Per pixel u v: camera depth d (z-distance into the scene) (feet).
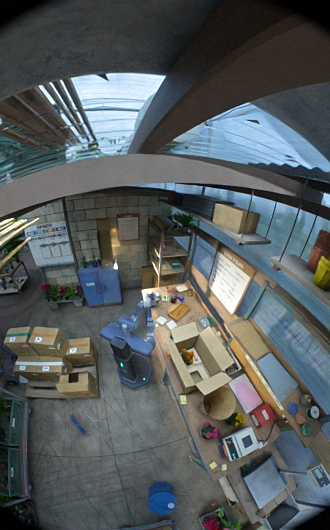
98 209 7.862
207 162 0.998
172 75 0.212
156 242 8.244
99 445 3.074
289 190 1.387
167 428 4.052
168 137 0.519
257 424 2.272
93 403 4.624
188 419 2.768
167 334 5.310
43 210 6.677
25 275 11.878
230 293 4.913
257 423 2.284
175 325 5.595
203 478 2.068
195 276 7.438
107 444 3.182
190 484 1.892
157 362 6.853
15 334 4.222
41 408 3.669
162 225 6.840
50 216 7.022
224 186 4.344
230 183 1.153
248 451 1.561
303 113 0.292
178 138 1.373
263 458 1.686
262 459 1.667
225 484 1.569
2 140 0.493
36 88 0.226
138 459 2.815
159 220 7.444
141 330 8.553
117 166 0.851
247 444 1.726
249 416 2.614
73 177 0.793
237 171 1.101
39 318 8.064
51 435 2.815
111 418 4.199
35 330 4.693
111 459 2.656
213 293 5.965
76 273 9.282
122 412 4.512
